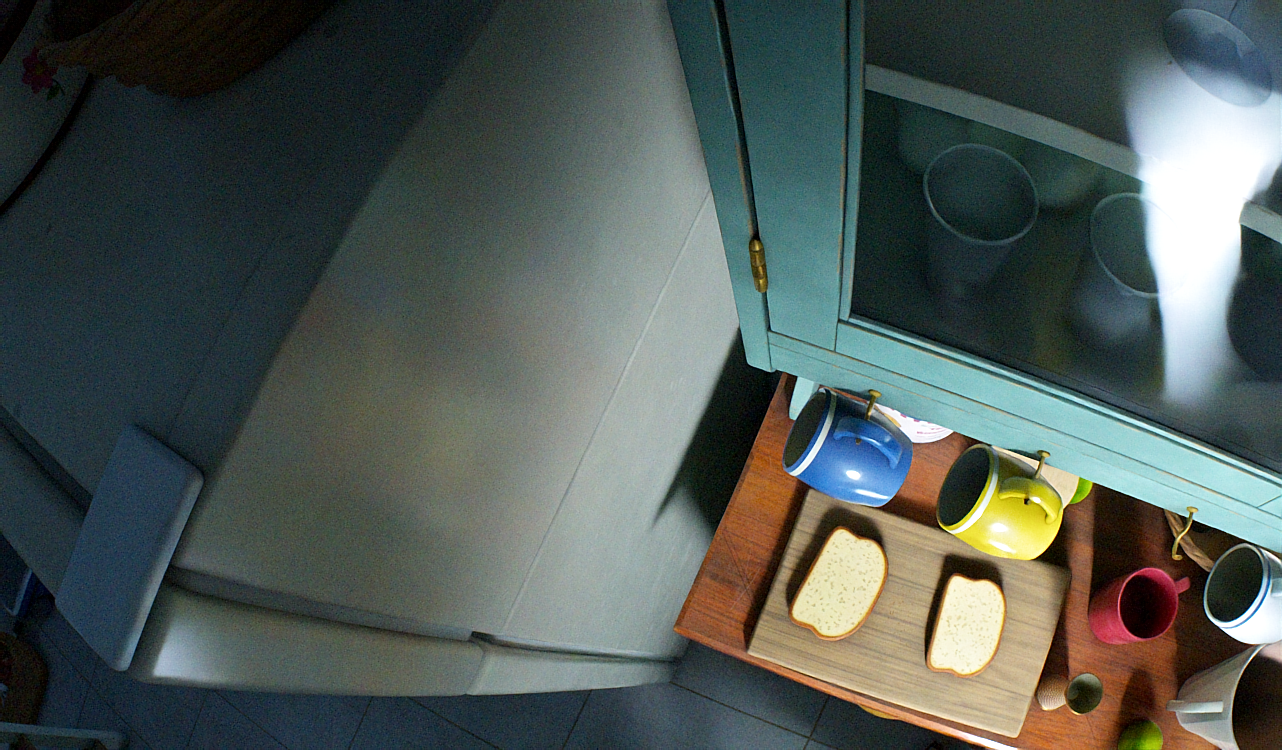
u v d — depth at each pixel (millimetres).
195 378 327
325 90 377
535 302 529
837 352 512
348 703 1820
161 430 321
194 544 304
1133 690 716
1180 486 433
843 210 355
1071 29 284
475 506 545
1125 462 445
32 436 347
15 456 352
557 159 489
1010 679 747
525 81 424
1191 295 464
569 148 498
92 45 305
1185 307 463
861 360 506
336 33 395
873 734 1548
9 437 365
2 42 365
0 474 348
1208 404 435
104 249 380
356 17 396
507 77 407
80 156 428
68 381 350
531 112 442
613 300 650
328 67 384
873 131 568
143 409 328
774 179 355
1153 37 274
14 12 369
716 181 379
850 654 801
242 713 1866
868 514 853
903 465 573
